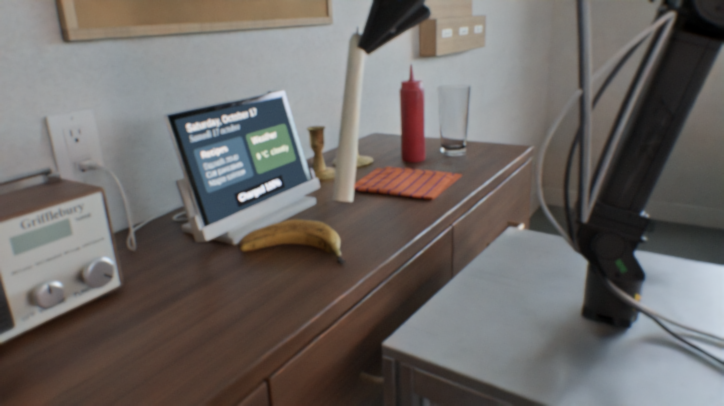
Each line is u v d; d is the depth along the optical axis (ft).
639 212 1.862
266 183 2.819
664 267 2.411
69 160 2.514
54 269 1.883
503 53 7.543
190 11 2.949
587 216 1.862
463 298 2.241
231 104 2.701
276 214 2.784
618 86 9.192
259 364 1.655
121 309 1.999
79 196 1.929
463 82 6.457
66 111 2.492
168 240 2.623
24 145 2.357
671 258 2.491
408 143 3.731
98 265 1.949
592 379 1.715
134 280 2.224
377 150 4.163
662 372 1.730
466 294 2.271
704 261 7.839
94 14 2.500
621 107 1.722
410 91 3.608
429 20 5.240
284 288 2.091
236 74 3.353
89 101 2.579
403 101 3.657
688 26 1.726
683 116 1.737
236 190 2.651
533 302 2.182
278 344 1.732
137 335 1.824
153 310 1.980
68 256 1.919
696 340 1.883
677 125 1.749
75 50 2.490
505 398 1.703
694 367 1.745
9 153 2.310
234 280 2.178
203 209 2.479
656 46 1.655
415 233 2.549
